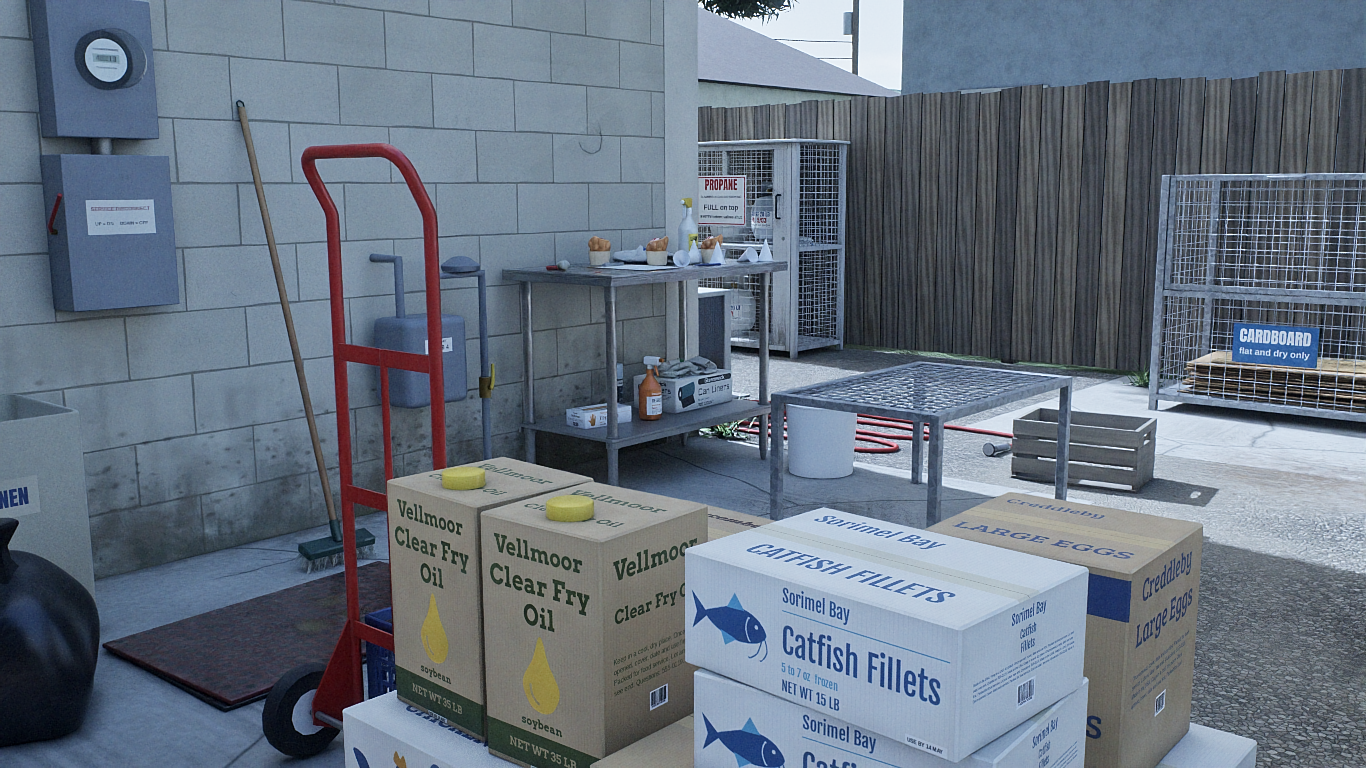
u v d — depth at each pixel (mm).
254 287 4093
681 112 5613
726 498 4750
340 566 3918
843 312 8982
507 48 4805
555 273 4658
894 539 1555
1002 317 8234
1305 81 6843
